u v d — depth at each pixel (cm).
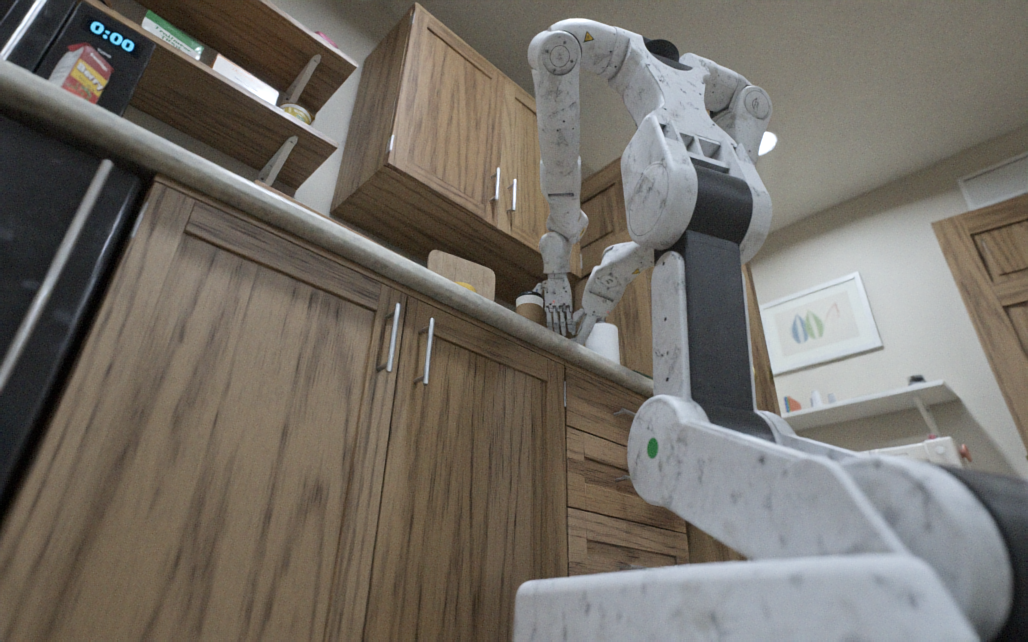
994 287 240.9
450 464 100.9
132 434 69.3
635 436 88.6
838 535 49.2
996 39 230.9
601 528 121.9
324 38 173.3
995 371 229.6
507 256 190.8
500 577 100.2
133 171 84.5
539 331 124.5
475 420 108.4
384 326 100.1
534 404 121.3
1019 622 43.0
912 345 267.8
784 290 323.8
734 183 96.9
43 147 71.4
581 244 235.2
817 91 254.0
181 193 82.7
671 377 88.5
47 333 65.3
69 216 70.7
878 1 218.0
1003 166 267.3
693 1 219.9
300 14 193.1
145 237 77.2
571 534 115.0
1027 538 44.4
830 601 43.4
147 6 153.7
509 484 108.9
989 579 41.9
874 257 294.3
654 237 95.8
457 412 106.0
